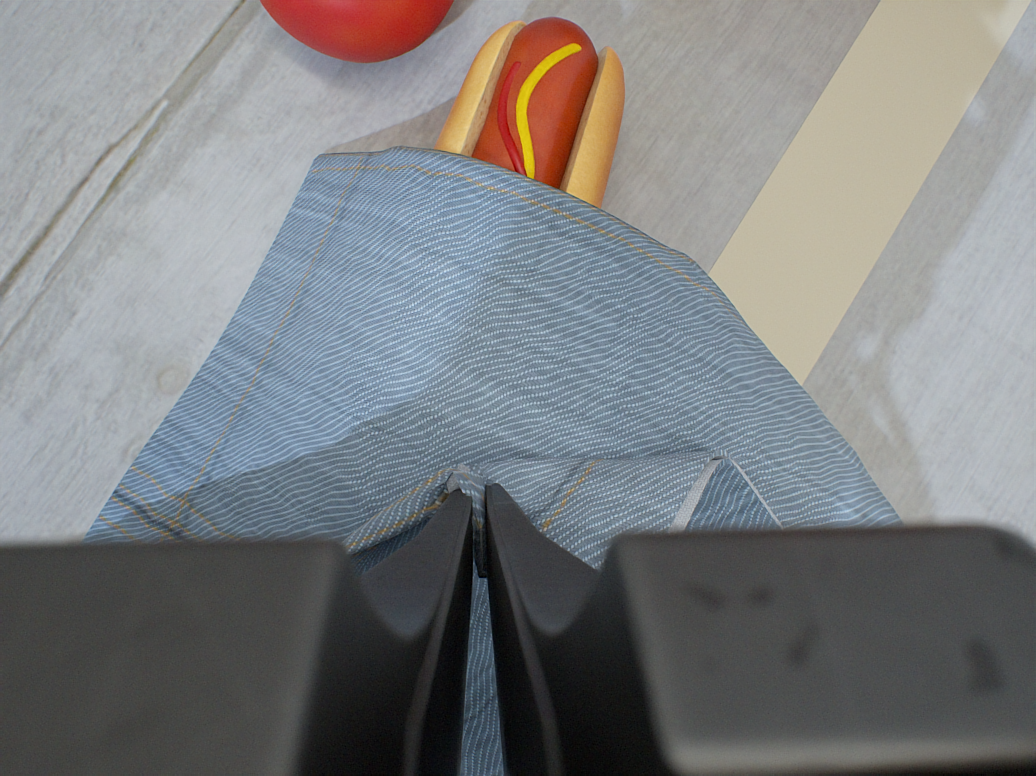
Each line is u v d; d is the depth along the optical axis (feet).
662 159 0.691
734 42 0.706
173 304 0.678
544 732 0.175
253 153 0.697
